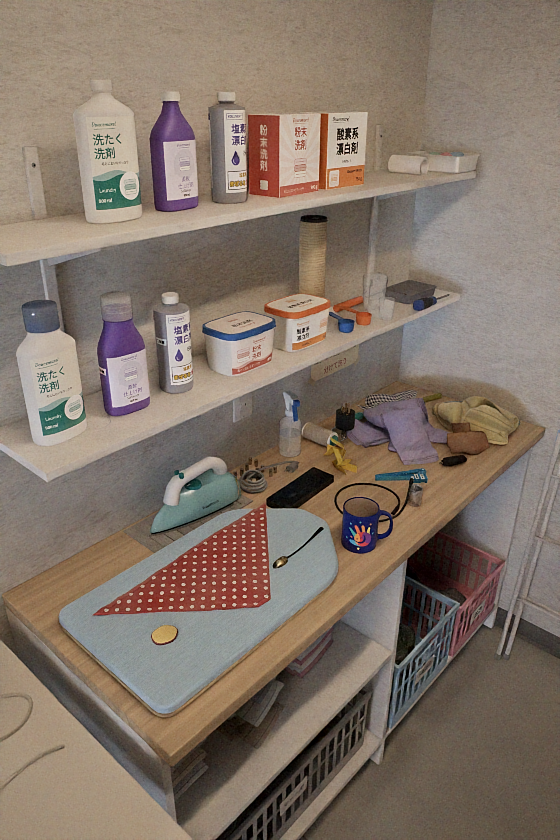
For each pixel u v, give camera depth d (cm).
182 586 131.6
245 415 175.0
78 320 128.0
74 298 125.8
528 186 181.2
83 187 107.5
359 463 181.2
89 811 98.3
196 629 121.4
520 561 225.7
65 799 99.9
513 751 194.8
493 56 175.6
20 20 102.5
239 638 119.5
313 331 156.6
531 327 194.6
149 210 122.1
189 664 114.0
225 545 143.3
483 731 201.0
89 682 115.3
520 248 188.8
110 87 103.3
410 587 214.4
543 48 166.6
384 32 169.6
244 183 128.7
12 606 131.4
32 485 131.8
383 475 172.9
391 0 167.7
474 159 180.9
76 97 113.5
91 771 104.2
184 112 131.2
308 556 140.5
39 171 111.5
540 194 179.8
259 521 151.3
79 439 116.8
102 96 103.0
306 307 153.6
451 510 161.1
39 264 118.2
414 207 206.9
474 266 200.3
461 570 240.1
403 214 203.4
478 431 185.6
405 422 190.7
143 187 129.6
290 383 186.6
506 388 207.0
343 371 205.6
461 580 241.7
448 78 185.8
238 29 134.7
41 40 105.9
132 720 107.3
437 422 203.6
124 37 116.5
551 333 191.1
